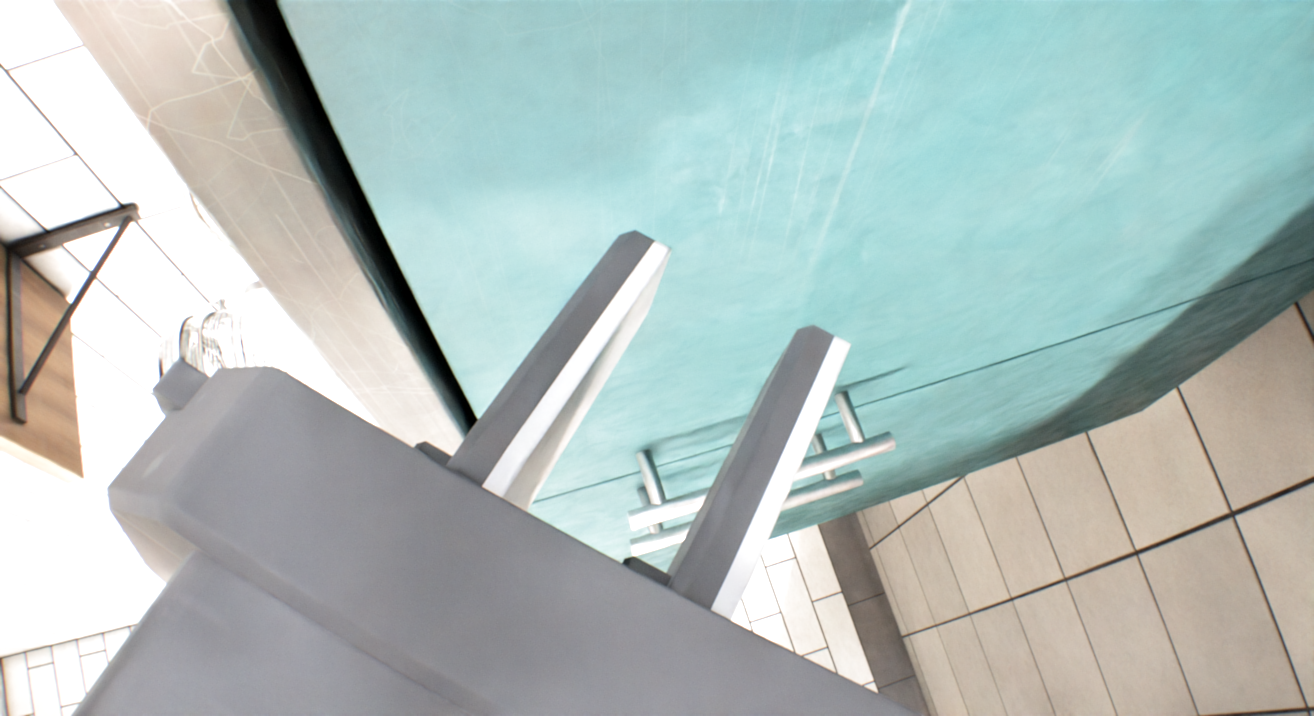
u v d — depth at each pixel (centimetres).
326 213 23.8
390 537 10.7
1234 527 125.6
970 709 253.3
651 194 30.9
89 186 96.1
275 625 10.0
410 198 26.6
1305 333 103.7
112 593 240.9
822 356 16.0
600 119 26.2
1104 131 37.4
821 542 311.3
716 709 10.7
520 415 13.4
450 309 33.6
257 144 20.4
